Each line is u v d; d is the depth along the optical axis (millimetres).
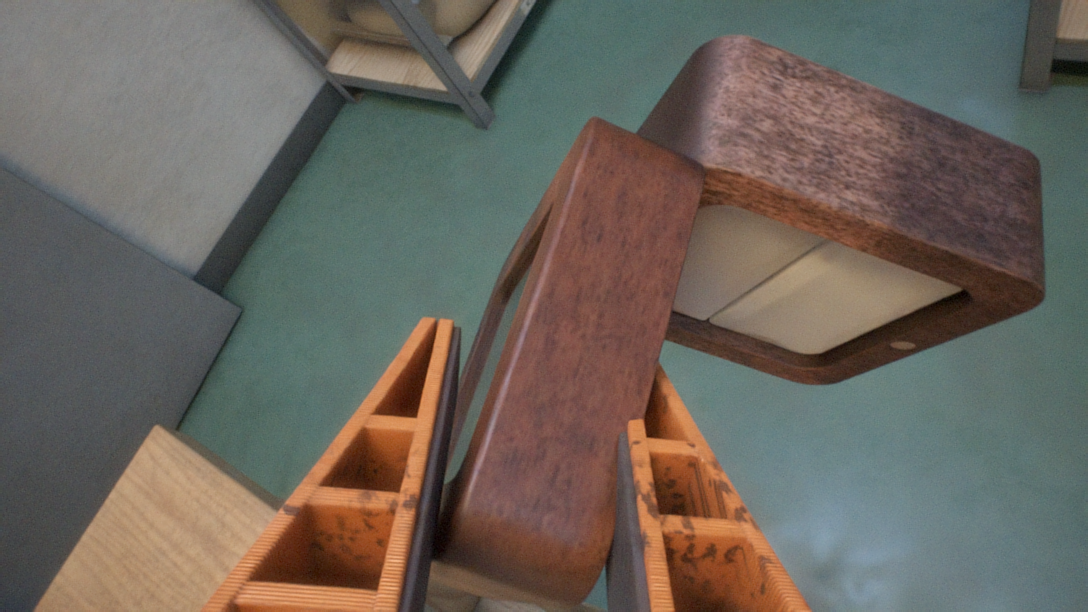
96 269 1515
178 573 394
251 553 64
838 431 1118
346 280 1716
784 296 133
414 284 1620
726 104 104
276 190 1937
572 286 87
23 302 1417
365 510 70
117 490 442
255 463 1585
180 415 1727
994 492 1000
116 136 1608
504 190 1631
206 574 385
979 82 1271
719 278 132
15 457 1455
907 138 110
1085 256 1081
